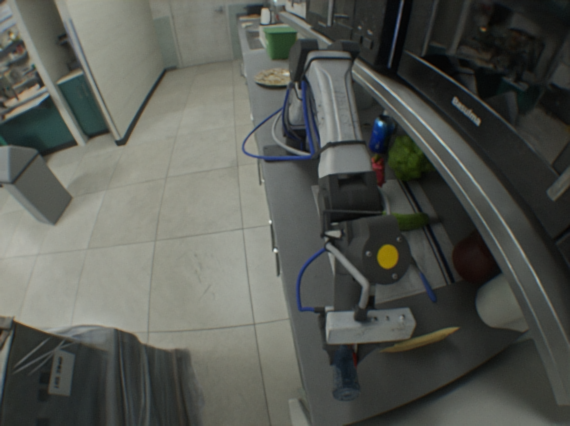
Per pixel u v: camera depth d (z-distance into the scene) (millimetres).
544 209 144
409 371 353
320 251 319
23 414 210
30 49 1352
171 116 2695
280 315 1284
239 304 1325
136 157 2209
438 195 627
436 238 535
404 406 375
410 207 598
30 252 1476
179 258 1509
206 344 1171
